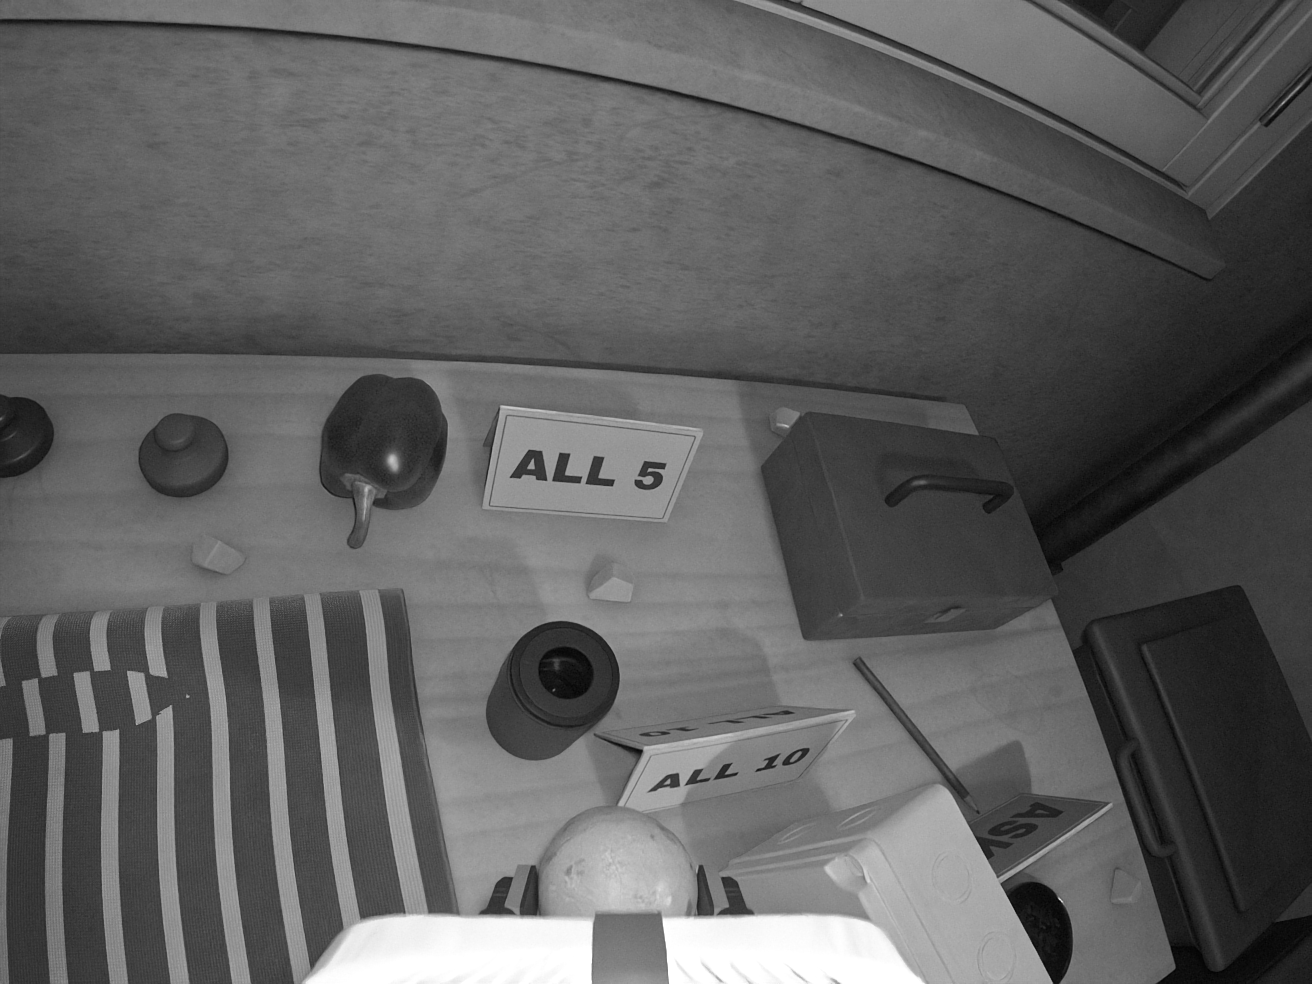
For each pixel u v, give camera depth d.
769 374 0.653
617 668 0.347
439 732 0.383
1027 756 0.514
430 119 0.364
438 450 0.422
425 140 0.375
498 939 0.090
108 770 0.302
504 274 0.484
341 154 0.369
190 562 0.376
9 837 0.266
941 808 0.300
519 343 0.551
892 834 0.285
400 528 0.435
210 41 0.287
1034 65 0.399
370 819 0.341
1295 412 0.830
